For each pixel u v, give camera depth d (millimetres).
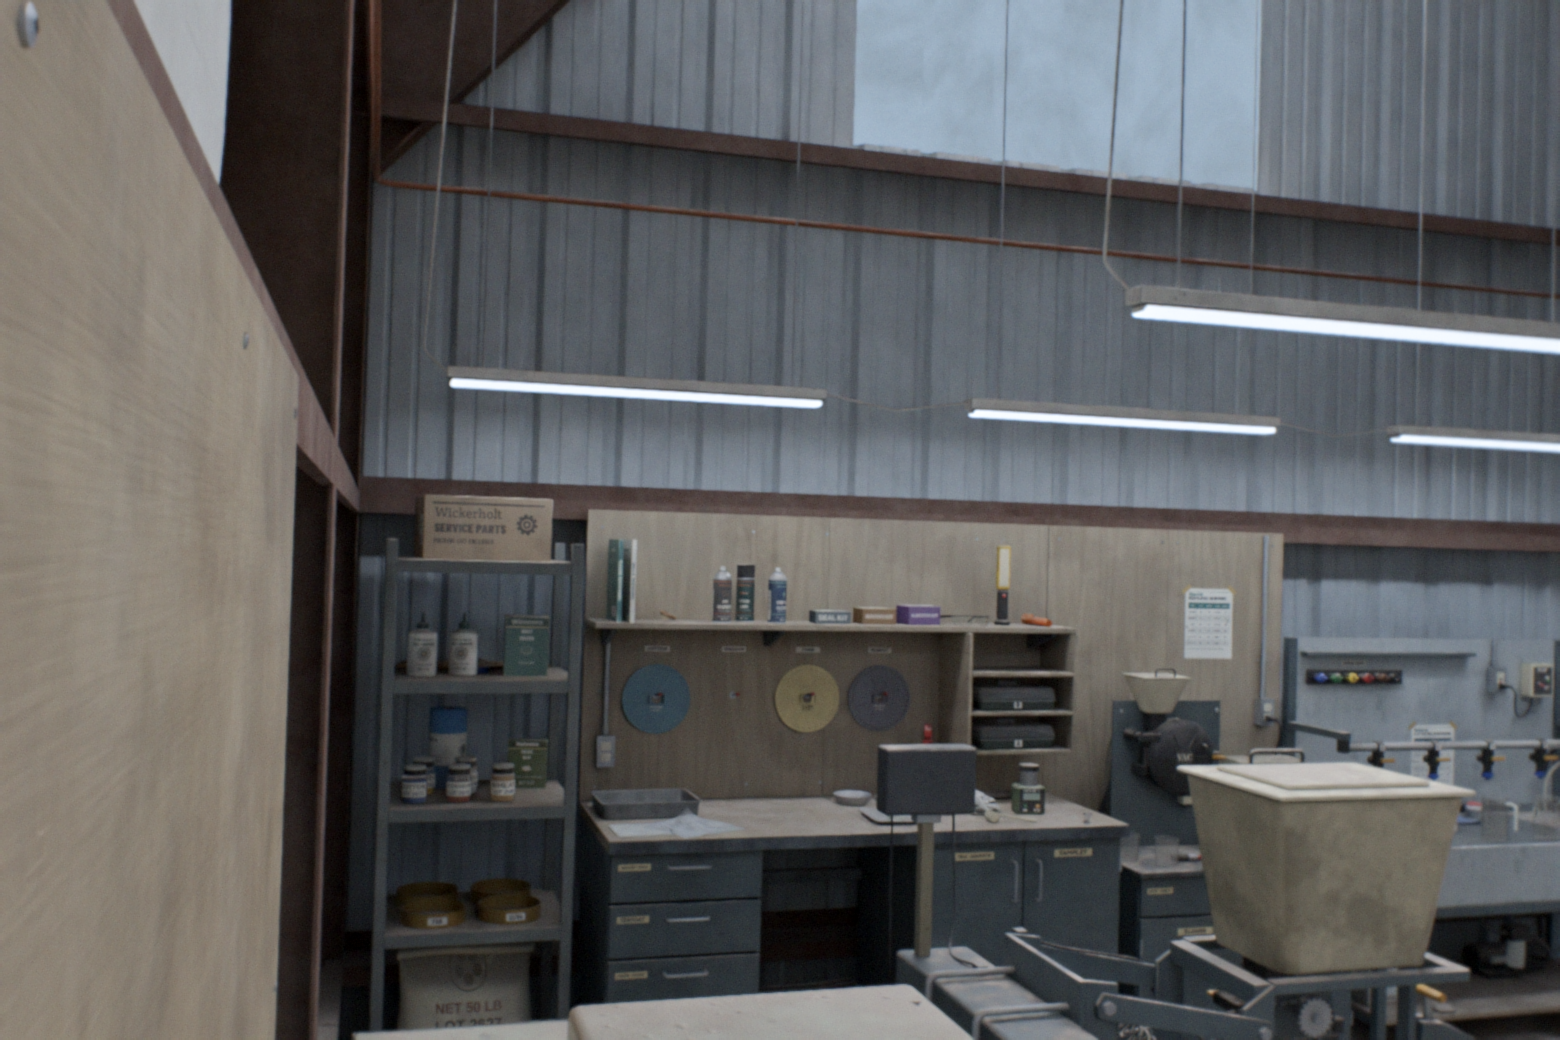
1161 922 4799
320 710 1998
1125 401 5721
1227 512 5808
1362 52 6034
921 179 5477
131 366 344
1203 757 5147
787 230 5289
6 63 224
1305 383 5927
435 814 4217
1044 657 5274
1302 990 2836
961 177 5274
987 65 5530
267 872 880
